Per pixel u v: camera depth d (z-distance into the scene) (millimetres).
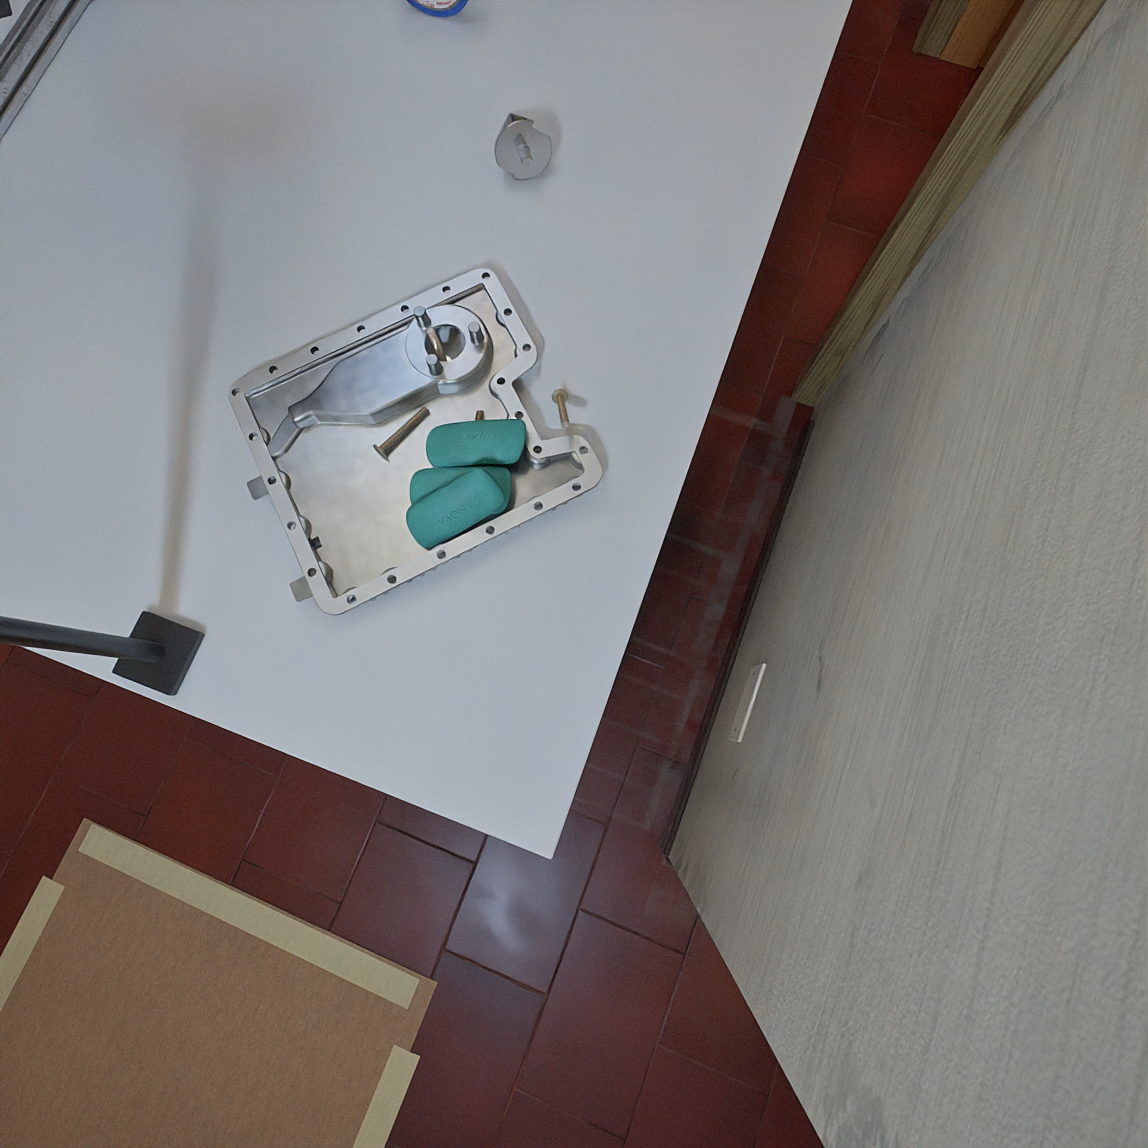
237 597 666
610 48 801
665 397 703
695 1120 1194
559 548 670
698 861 979
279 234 755
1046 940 292
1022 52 704
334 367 685
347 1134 1198
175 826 1319
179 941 1272
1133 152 476
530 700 638
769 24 804
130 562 676
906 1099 343
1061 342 477
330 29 816
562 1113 1200
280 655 653
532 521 676
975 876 354
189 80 804
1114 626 321
